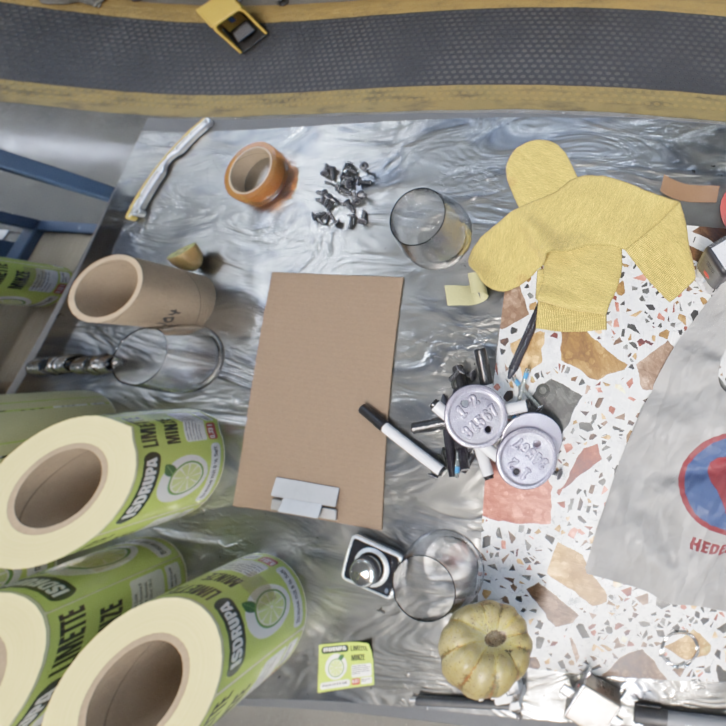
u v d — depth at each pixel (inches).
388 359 21.50
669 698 17.69
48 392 19.60
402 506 19.82
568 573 19.18
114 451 16.37
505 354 21.72
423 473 20.26
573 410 21.10
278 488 19.49
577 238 22.86
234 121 25.33
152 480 16.73
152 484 16.73
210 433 19.81
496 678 13.95
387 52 66.34
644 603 18.84
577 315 22.13
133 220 23.34
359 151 24.57
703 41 66.47
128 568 17.24
